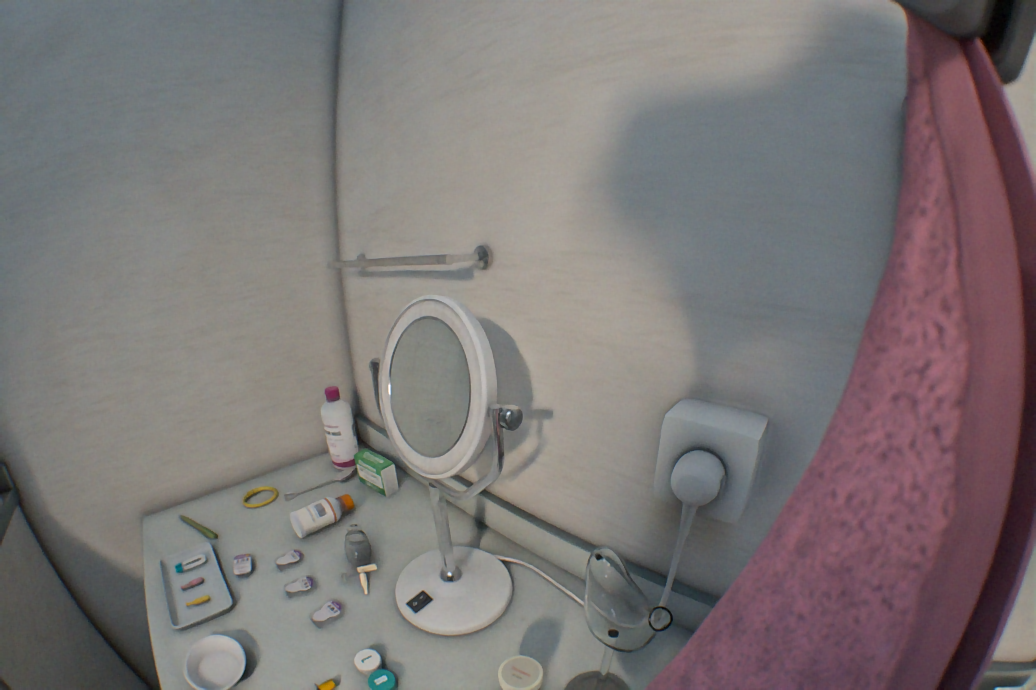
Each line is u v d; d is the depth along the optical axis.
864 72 0.155
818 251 0.228
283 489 0.657
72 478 0.383
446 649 0.361
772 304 0.264
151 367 0.513
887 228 0.184
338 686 0.295
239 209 0.592
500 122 0.404
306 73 0.606
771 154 0.233
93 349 0.419
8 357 0.270
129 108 0.368
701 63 0.244
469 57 0.408
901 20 0.108
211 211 0.552
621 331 0.367
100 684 0.239
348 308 0.782
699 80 0.251
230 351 0.629
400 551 0.523
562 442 0.452
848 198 0.201
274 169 0.623
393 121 0.543
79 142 0.311
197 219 0.535
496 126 0.409
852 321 0.220
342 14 0.605
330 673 0.310
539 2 0.321
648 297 0.340
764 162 0.239
